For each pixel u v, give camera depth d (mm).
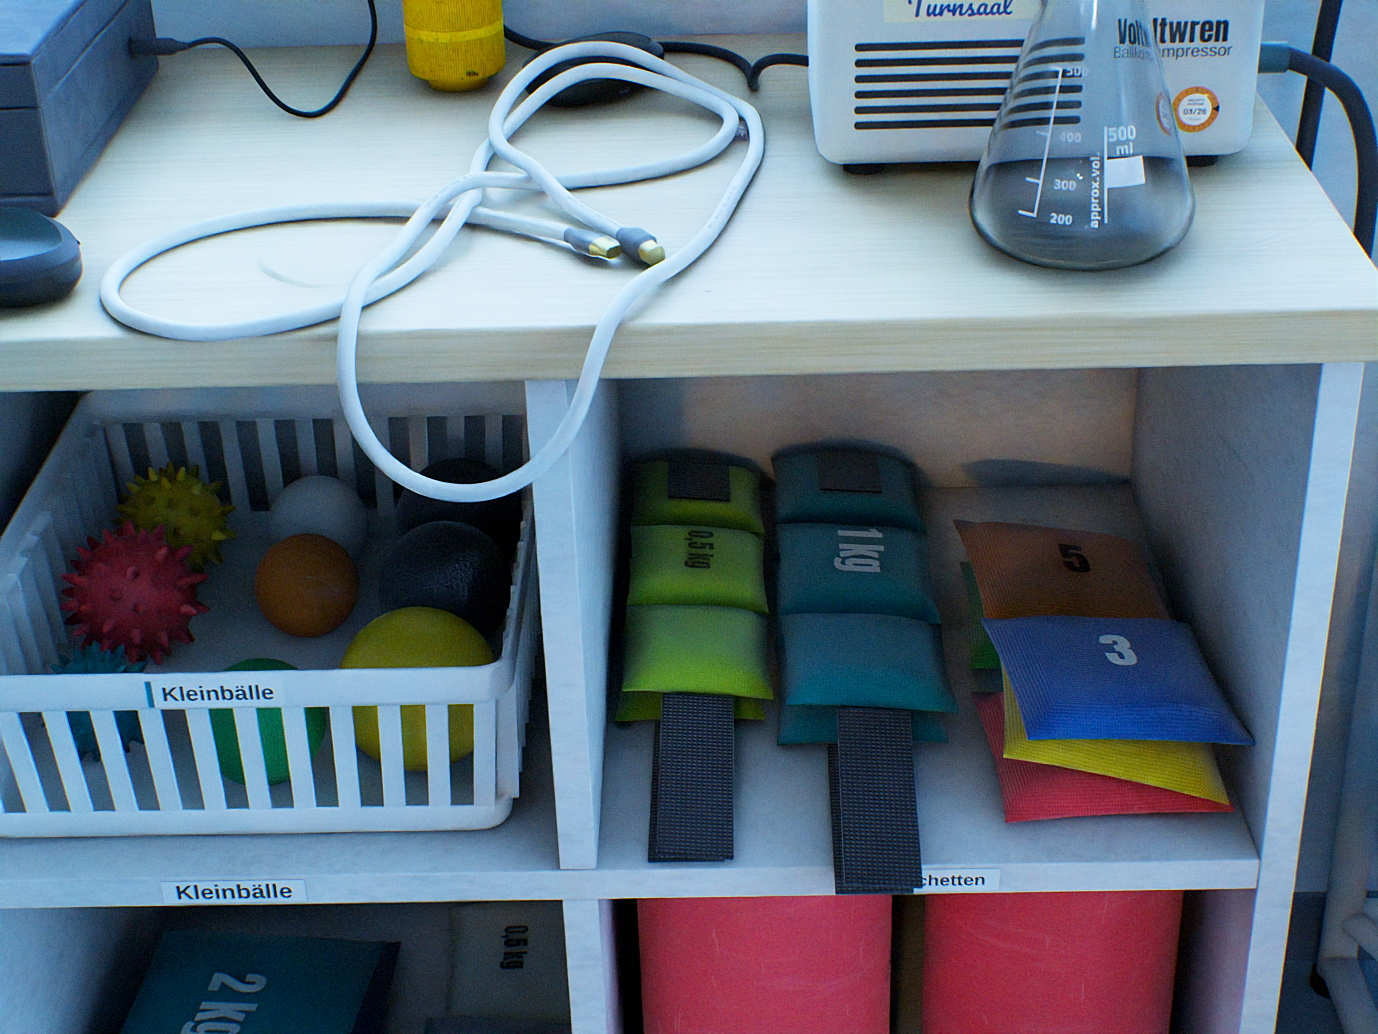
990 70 1081
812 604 1290
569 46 1211
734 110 1175
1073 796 1151
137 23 1249
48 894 1145
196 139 1198
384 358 974
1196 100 1086
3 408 1308
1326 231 1034
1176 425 1316
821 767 1206
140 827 1162
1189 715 1132
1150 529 1406
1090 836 1145
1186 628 1222
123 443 1418
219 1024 1405
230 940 1503
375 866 1141
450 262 1033
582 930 1153
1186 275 993
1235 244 1023
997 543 1312
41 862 1153
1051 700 1130
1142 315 960
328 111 1231
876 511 1377
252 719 1122
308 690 1109
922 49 1076
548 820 1171
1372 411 1464
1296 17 1334
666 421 1461
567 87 1208
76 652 1204
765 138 1171
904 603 1291
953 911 1255
